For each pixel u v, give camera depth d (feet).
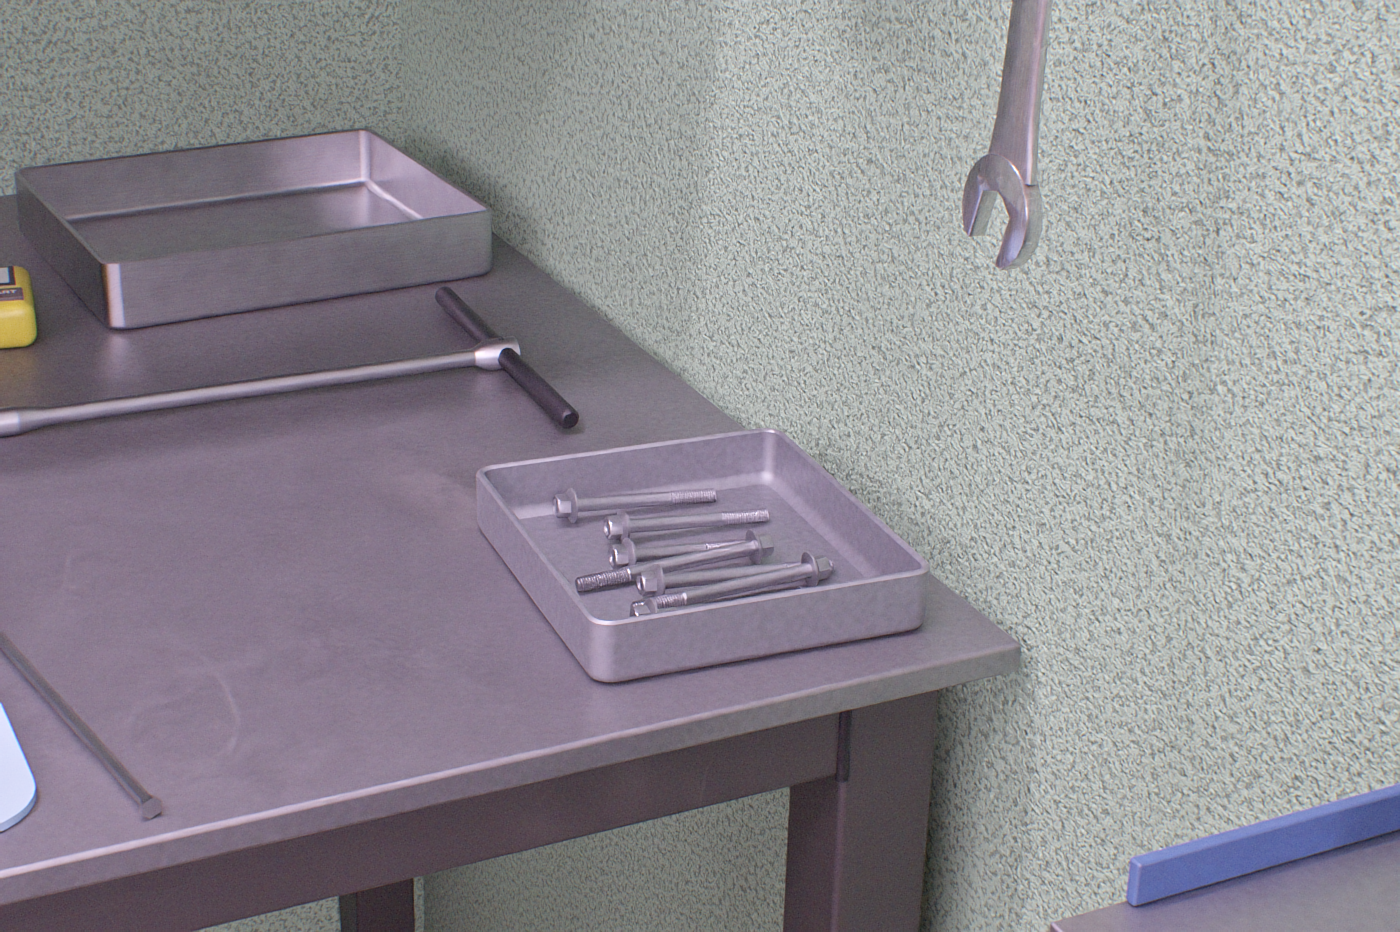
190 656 2.634
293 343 3.548
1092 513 2.590
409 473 3.114
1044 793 2.775
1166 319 2.411
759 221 3.210
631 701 2.565
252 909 2.453
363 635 2.690
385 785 2.394
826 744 2.726
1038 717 2.760
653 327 3.591
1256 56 2.218
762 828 3.522
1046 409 2.640
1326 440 2.215
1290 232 2.214
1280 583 2.311
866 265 2.961
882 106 2.862
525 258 3.945
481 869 4.817
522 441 3.224
